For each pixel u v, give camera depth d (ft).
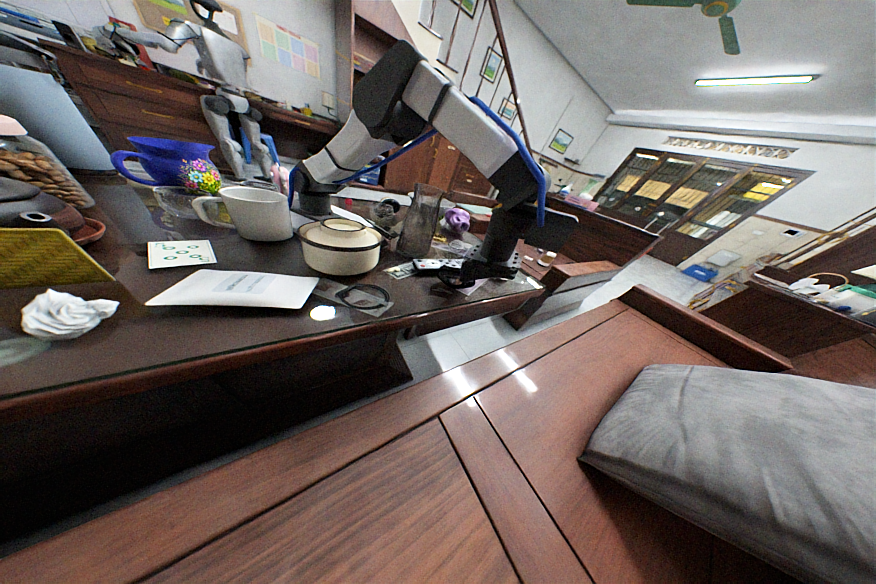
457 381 1.359
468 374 1.427
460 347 2.988
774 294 2.987
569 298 3.991
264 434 1.587
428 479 0.920
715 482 0.809
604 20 8.146
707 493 0.809
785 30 6.430
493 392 1.365
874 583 0.564
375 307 1.054
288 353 0.855
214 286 0.818
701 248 13.467
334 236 1.053
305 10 6.583
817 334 2.790
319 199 1.567
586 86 13.050
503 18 8.878
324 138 9.067
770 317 3.061
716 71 8.827
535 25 9.563
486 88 10.561
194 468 1.423
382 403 1.126
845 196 9.671
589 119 15.123
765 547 0.694
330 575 0.663
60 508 1.113
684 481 0.860
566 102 13.241
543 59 10.773
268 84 7.328
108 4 5.253
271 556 0.663
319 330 0.906
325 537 0.720
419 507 0.841
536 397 1.423
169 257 0.968
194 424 1.420
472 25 8.599
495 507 0.902
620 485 1.110
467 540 0.803
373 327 1.015
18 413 0.527
